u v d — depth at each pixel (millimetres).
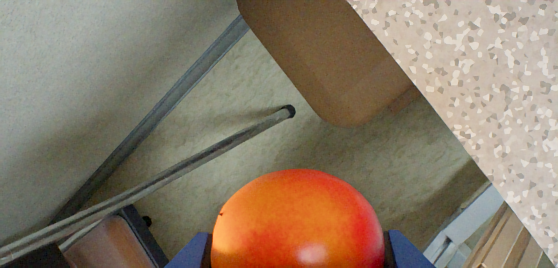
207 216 1487
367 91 853
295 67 895
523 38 233
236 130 1398
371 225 161
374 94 852
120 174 1586
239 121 1389
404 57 256
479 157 250
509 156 245
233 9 1216
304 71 888
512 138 243
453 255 1080
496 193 1023
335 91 871
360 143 1269
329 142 1300
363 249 157
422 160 1217
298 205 155
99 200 1640
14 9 744
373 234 160
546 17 228
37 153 1188
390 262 169
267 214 156
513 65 237
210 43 1296
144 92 1291
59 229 853
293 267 152
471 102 247
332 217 155
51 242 841
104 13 900
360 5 260
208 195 1472
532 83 235
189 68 1342
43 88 975
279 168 1368
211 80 1400
